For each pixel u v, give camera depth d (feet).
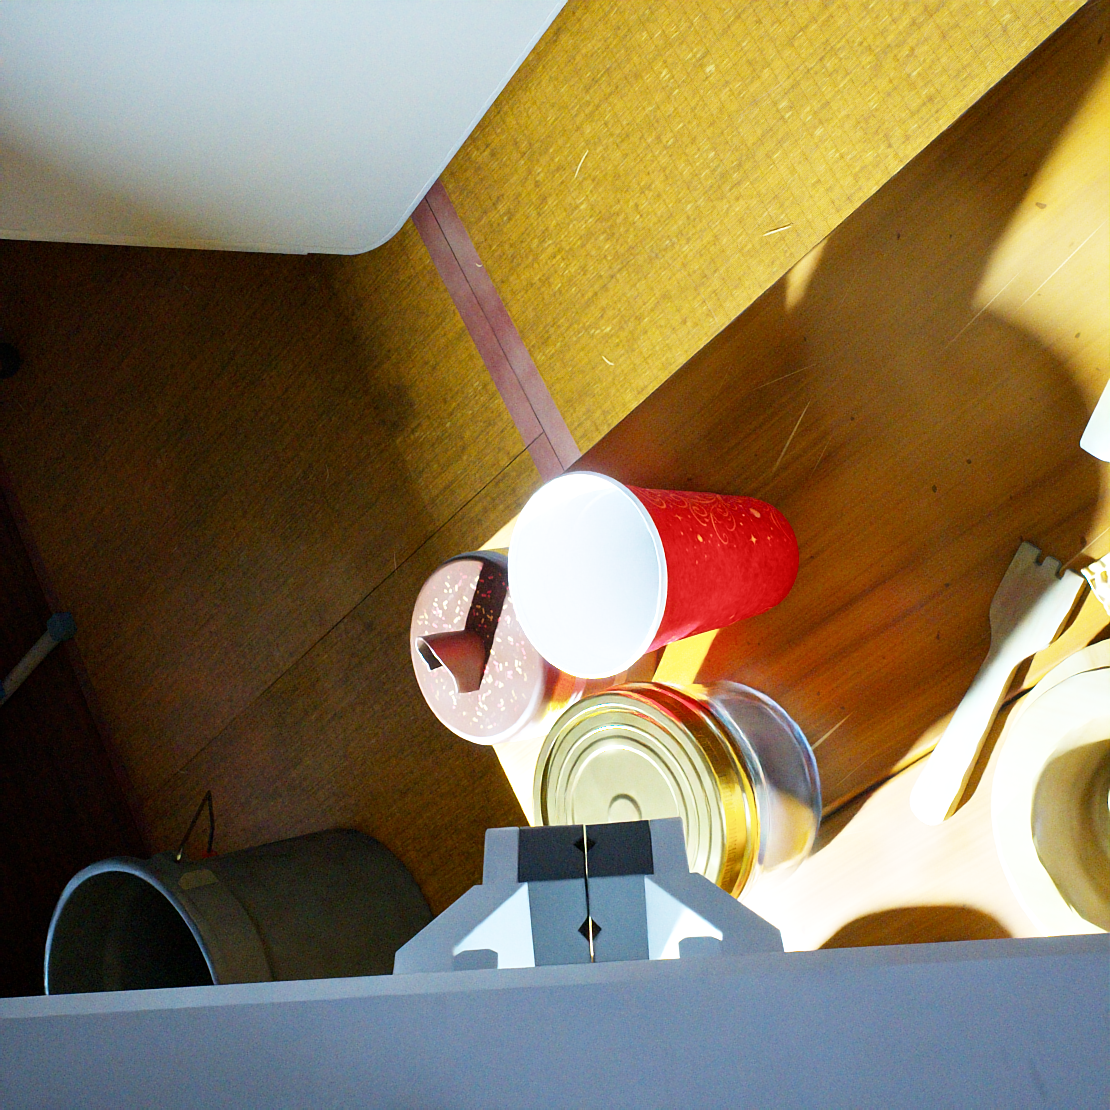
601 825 0.905
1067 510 2.291
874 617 2.492
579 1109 0.677
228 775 7.293
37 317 7.949
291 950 6.074
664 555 2.272
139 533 7.567
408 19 5.440
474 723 2.671
